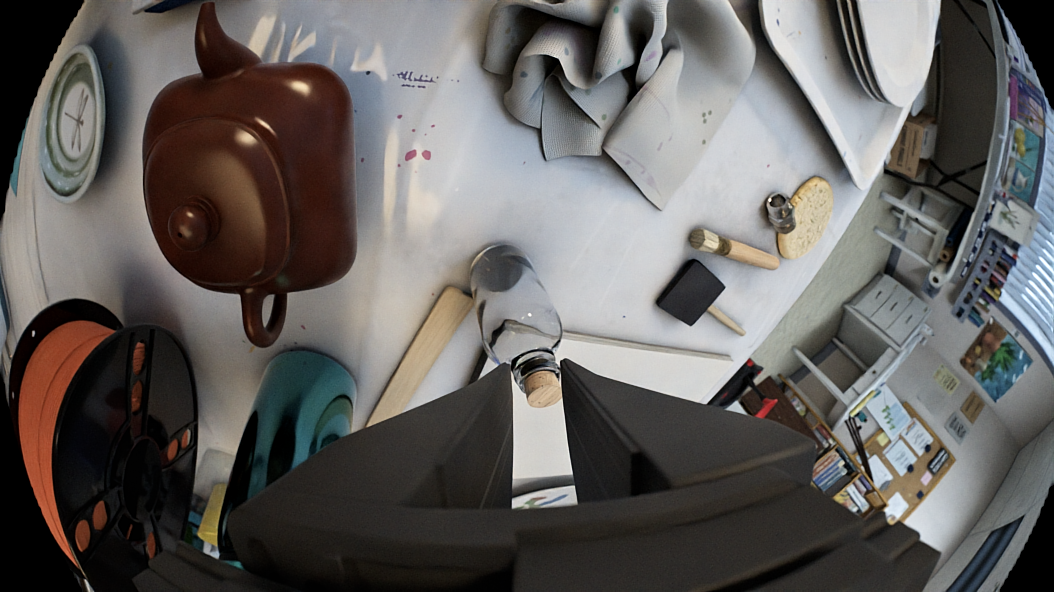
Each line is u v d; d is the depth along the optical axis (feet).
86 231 0.286
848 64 0.558
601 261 0.740
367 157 0.475
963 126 2.783
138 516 0.267
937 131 3.454
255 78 0.239
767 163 0.705
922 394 5.581
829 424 6.700
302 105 0.276
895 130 0.681
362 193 0.506
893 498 4.671
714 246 0.745
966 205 2.930
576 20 0.370
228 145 0.225
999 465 2.642
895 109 0.652
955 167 3.470
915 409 5.527
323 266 0.393
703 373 1.139
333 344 0.659
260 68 0.244
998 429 3.184
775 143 0.675
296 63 0.270
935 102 3.120
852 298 7.122
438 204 0.561
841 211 0.921
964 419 4.265
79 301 0.252
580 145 0.547
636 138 0.532
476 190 0.567
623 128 0.517
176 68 0.260
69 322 0.220
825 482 5.559
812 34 0.496
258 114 0.250
